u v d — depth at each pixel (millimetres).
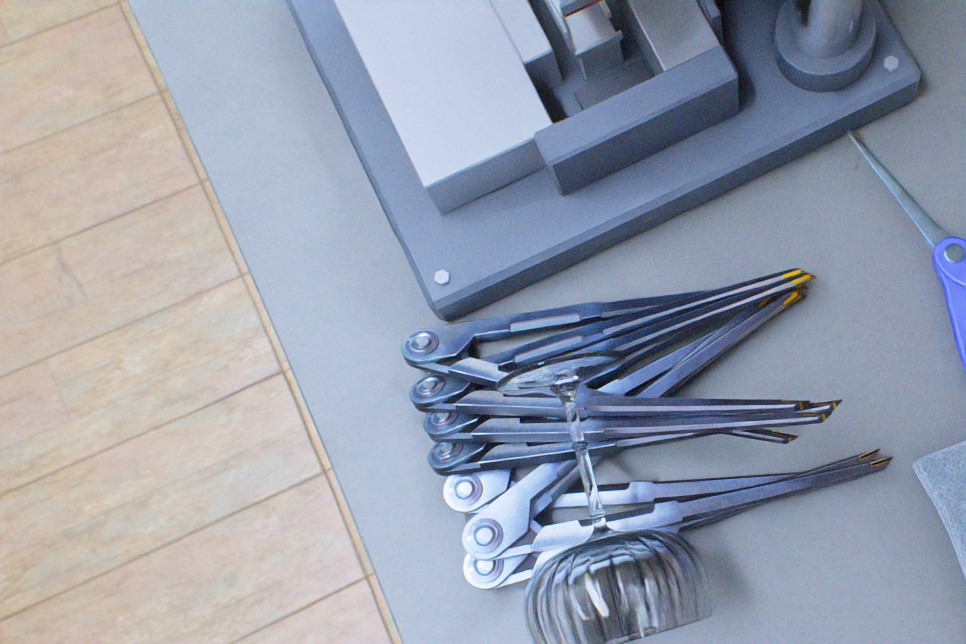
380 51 686
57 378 1701
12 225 1770
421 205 697
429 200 698
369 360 705
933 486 636
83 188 1780
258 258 729
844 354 683
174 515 1633
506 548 638
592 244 696
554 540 637
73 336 1716
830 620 642
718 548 658
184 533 1625
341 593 1585
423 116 673
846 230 705
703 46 671
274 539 1613
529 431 644
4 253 1759
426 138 669
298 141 749
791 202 713
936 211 703
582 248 695
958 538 626
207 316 1711
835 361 683
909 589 644
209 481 1643
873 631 639
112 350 1707
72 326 1721
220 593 1598
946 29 736
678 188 689
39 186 1785
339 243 728
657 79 660
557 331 701
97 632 1597
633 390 680
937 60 730
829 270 699
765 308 677
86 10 1861
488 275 682
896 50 701
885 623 640
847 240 703
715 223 713
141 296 1726
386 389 699
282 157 747
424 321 710
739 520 661
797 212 710
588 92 705
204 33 774
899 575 646
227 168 747
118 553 1624
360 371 704
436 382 682
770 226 709
